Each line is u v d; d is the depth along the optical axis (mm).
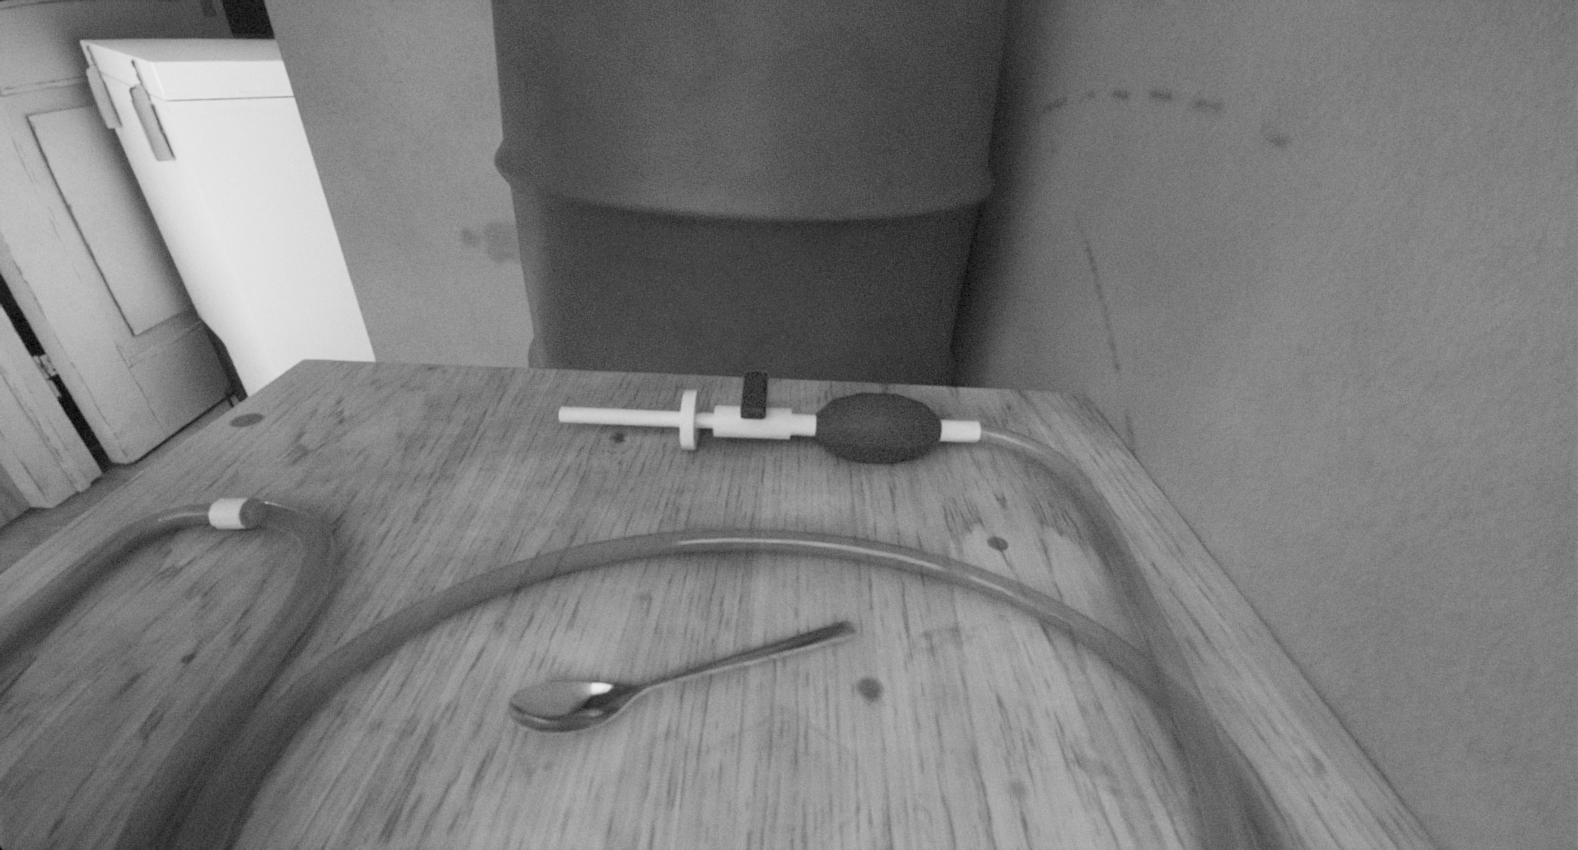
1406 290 212
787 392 405
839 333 466
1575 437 164
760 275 429
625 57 372
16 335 1221
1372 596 219
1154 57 367
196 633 229
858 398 332
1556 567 167
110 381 1373
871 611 258
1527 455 175
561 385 397
